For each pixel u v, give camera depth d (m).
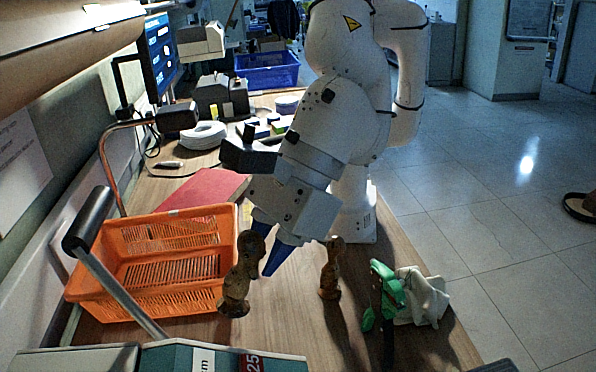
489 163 2.726
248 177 1.018
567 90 4.561
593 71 4.251
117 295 0.319
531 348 1.311
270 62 2.144
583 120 3.504
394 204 2.327
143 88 1.386
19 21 0.299
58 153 0.695
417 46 0.504
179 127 0.695
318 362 0.512
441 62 4.513
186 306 0.585
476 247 1.901
